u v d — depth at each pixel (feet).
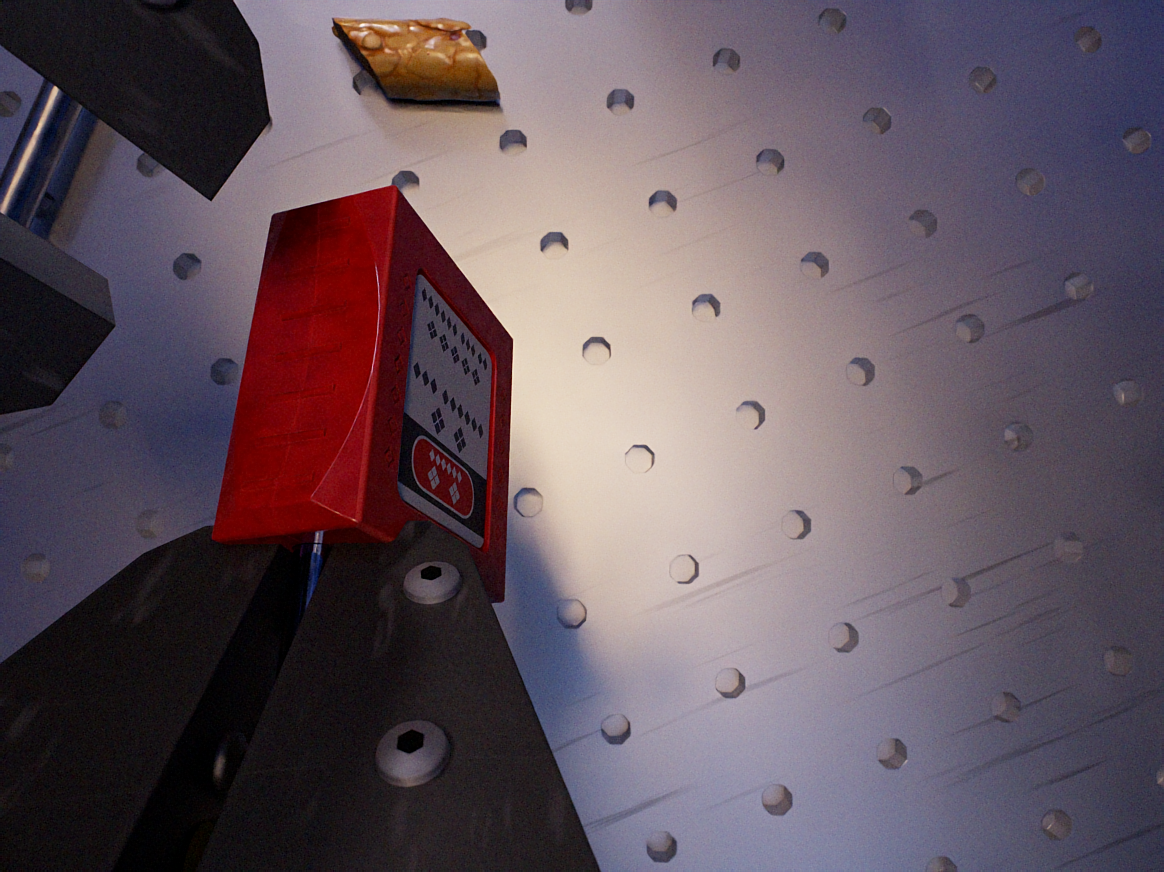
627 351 1.141
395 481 0.300
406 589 0.267
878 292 1.146
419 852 0.190
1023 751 1.085
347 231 0.324
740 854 1.076
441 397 0.351
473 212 1.162
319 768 0.210
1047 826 1.114
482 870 0.186
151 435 1.136
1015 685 1.094
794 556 1.112
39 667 0.244
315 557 0.291
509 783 0.205
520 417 1.134
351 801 0.202
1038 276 1.146
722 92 1.175
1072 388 1.130
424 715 0.225
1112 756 1.084
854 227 1.155
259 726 0.222
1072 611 1.102
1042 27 1.180
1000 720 1.098
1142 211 1.153
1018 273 1.146
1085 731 1.087
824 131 1.168
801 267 1.190
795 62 1.178
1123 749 1.085
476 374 0.391
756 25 1.184
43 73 0.229
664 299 1.147
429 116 1.176
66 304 0.252
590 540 1.117
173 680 0.238
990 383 1.132
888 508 1.117
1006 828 1.076
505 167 1.168
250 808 0.200
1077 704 1.091
